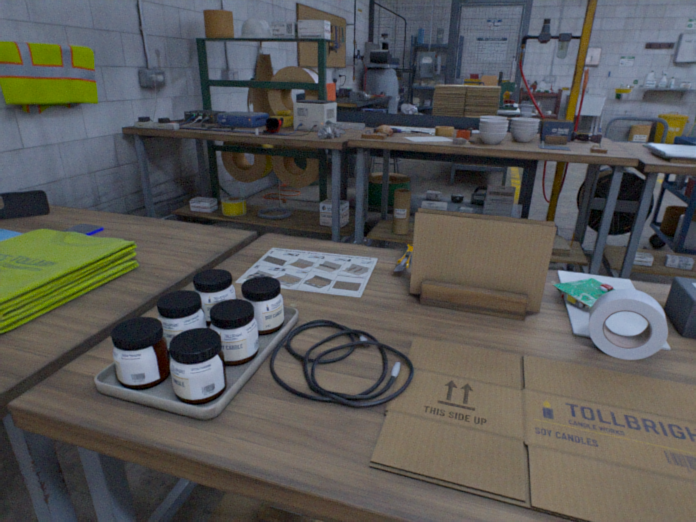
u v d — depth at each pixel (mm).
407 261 1073
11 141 2314
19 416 620
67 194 2660
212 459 540
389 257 1137
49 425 606
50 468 786
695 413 622
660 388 671
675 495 499
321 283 989
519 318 859
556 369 708
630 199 3147
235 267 1060
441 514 480
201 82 3553
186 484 1211
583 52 2757
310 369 706
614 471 528
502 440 569
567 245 2786
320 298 926
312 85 3303
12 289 796
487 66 9272
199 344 608
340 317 857
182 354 588
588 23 2697
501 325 843
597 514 476
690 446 566
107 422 592
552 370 706
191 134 2778
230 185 4306
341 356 729
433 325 837
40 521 820
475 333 815
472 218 839
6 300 768
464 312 885
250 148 3635
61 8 2474
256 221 3233
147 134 2872
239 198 3395
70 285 893
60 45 2396
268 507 1104
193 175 3755
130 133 2907
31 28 2335
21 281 839
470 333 814
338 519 503
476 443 563
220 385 628
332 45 6082
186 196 3704
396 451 548
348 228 3135
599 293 915
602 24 8456
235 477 530
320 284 985
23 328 797
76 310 859
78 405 621
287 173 3707
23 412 614
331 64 6278
